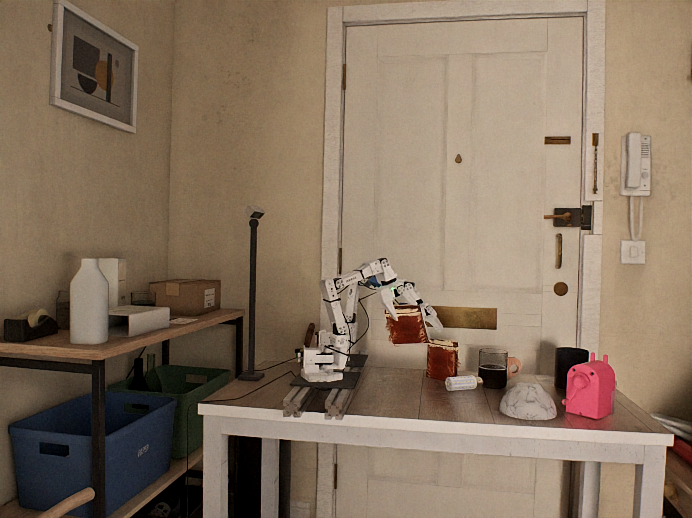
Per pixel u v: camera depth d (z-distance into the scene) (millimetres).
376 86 2091
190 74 2230
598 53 1919
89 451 1330
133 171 1991
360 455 2119
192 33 2227
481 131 2033
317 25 2128
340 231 2120
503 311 2013
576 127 1957
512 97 2010
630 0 1913
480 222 2037
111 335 1455
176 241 2249
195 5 2223
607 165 1936
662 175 1902
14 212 1441
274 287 2173
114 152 1874
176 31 2240
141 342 1426
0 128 1384
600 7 1916
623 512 1937
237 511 2011
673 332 1901
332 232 2108
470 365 2049
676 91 1889
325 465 2124
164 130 2197
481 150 2033
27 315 1497
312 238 2141
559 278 1975
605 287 1942
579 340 1961
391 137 2095
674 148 1893
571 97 1959
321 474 2128
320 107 2129
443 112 2055
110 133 1848
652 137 1906
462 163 2034
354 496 2126
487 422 1201
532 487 2004
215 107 2211
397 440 1233
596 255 1930
